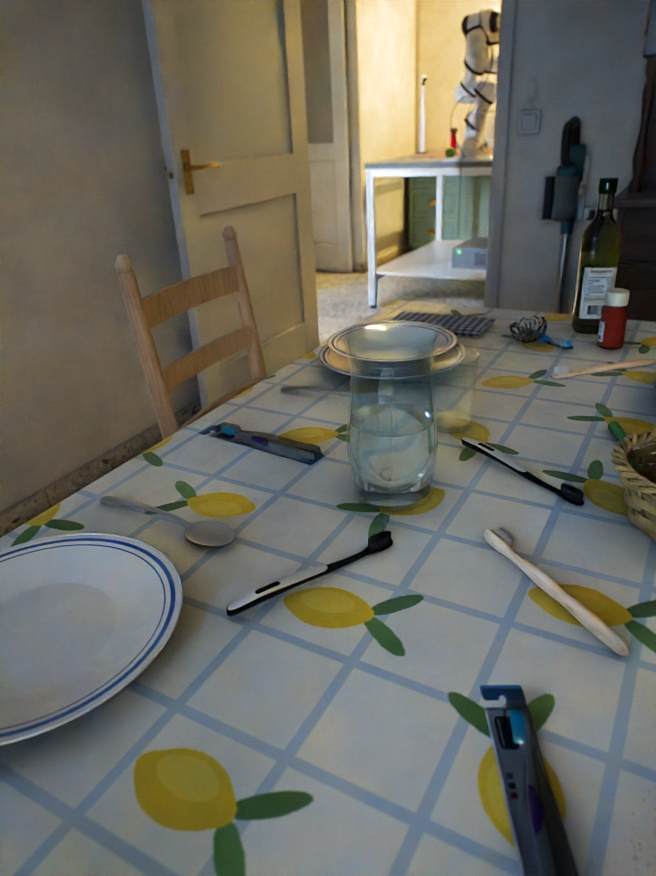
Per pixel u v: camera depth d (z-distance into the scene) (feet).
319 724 1.573
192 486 2.642
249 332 4.811
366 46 15.590
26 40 6.196
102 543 2.188
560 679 1.658
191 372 4.330
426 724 1.557
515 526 2.273
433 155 14.042
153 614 1.874
